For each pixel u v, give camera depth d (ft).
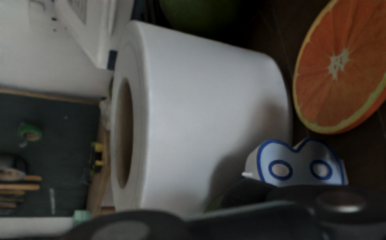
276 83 0.715
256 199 0.350
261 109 0.683
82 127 3.016
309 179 0.536
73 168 3.733
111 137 0.981
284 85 0.724
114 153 0.931
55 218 5.478
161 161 0.617
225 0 0.784
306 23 0.675
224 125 0.648
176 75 0.606
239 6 0.824
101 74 2.552
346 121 0.568
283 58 0.748
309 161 0.546
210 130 0.637
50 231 6.103
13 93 2.485
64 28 2.021
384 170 0.526
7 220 5.246
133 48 0.664
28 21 2.042
